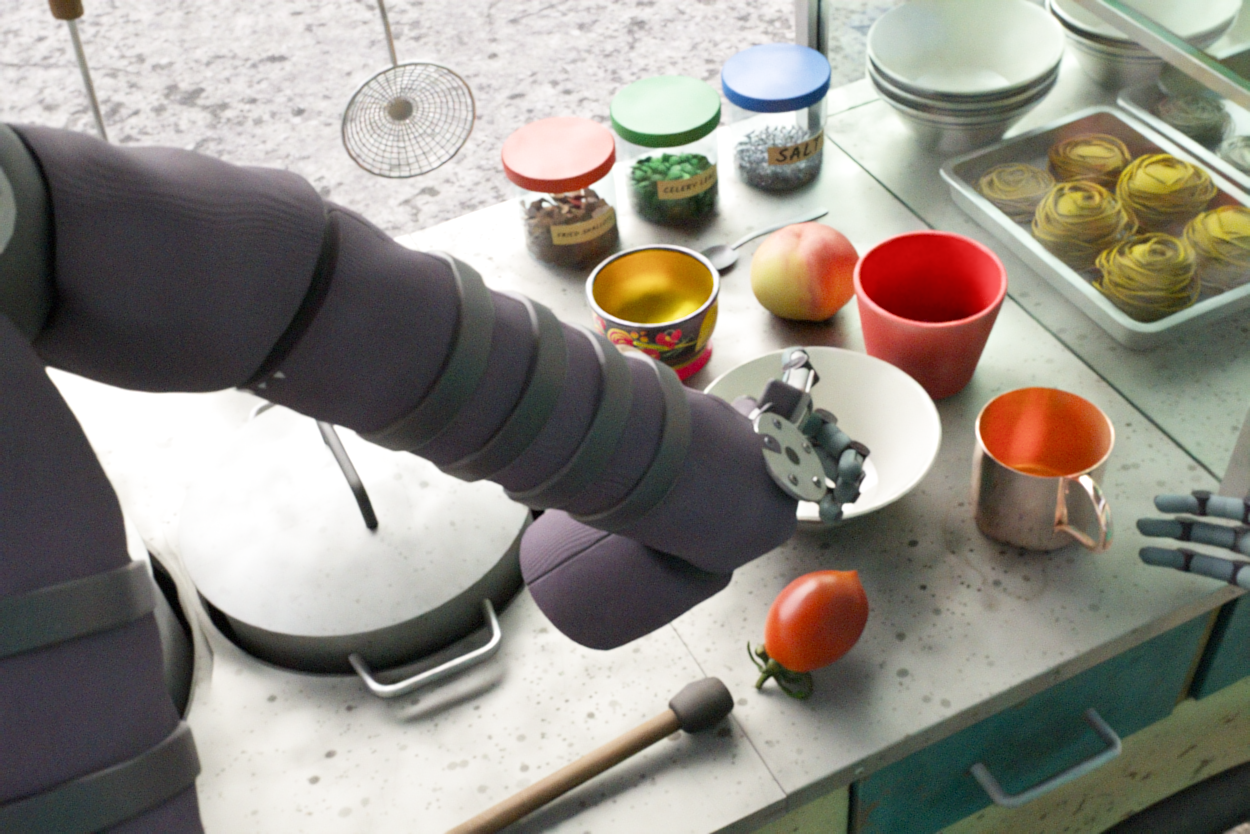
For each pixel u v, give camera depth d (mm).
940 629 898
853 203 1213
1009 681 868
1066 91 1305
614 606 621
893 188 1224
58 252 376
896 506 973
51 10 900
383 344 458
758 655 867
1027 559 932
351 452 966
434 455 504
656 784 837
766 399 654
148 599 392
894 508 971
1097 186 1108
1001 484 897
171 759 377
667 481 547
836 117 1306
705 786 834
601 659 903
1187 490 962
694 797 829
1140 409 1018
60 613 352
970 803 984
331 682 904
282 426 1002
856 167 1249
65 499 364
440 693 895
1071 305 1101
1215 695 1076
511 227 1228
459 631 933
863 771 850
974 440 1010
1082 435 941
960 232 1174
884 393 975
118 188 393
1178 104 1228
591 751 857
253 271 420
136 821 360
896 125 1289
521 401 495
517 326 499
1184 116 1214
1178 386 1031
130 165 401
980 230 1174
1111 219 1098
